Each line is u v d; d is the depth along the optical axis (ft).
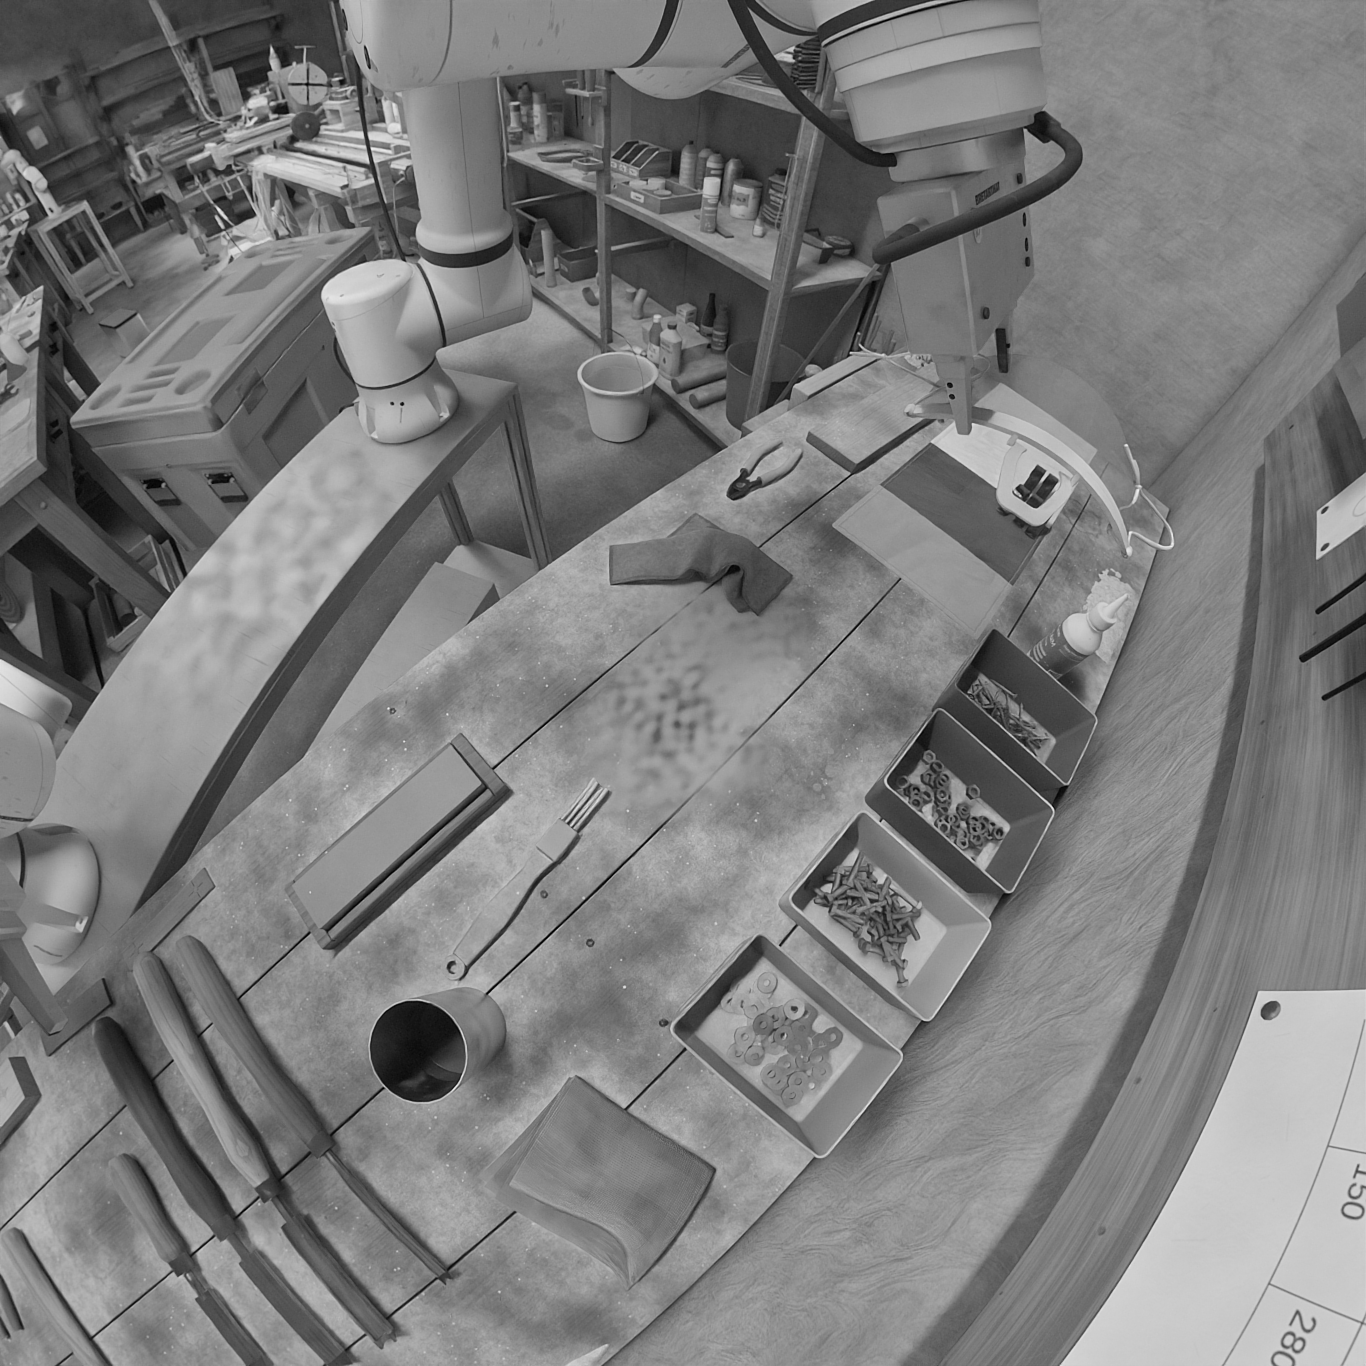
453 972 1.355
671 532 2.137
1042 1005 1.016
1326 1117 0.289
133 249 10.444
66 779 1.751
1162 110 1.981
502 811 1.585
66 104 6.812
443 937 1.396
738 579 1.932
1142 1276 0.321
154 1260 0.763
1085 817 1.487
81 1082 0.957
